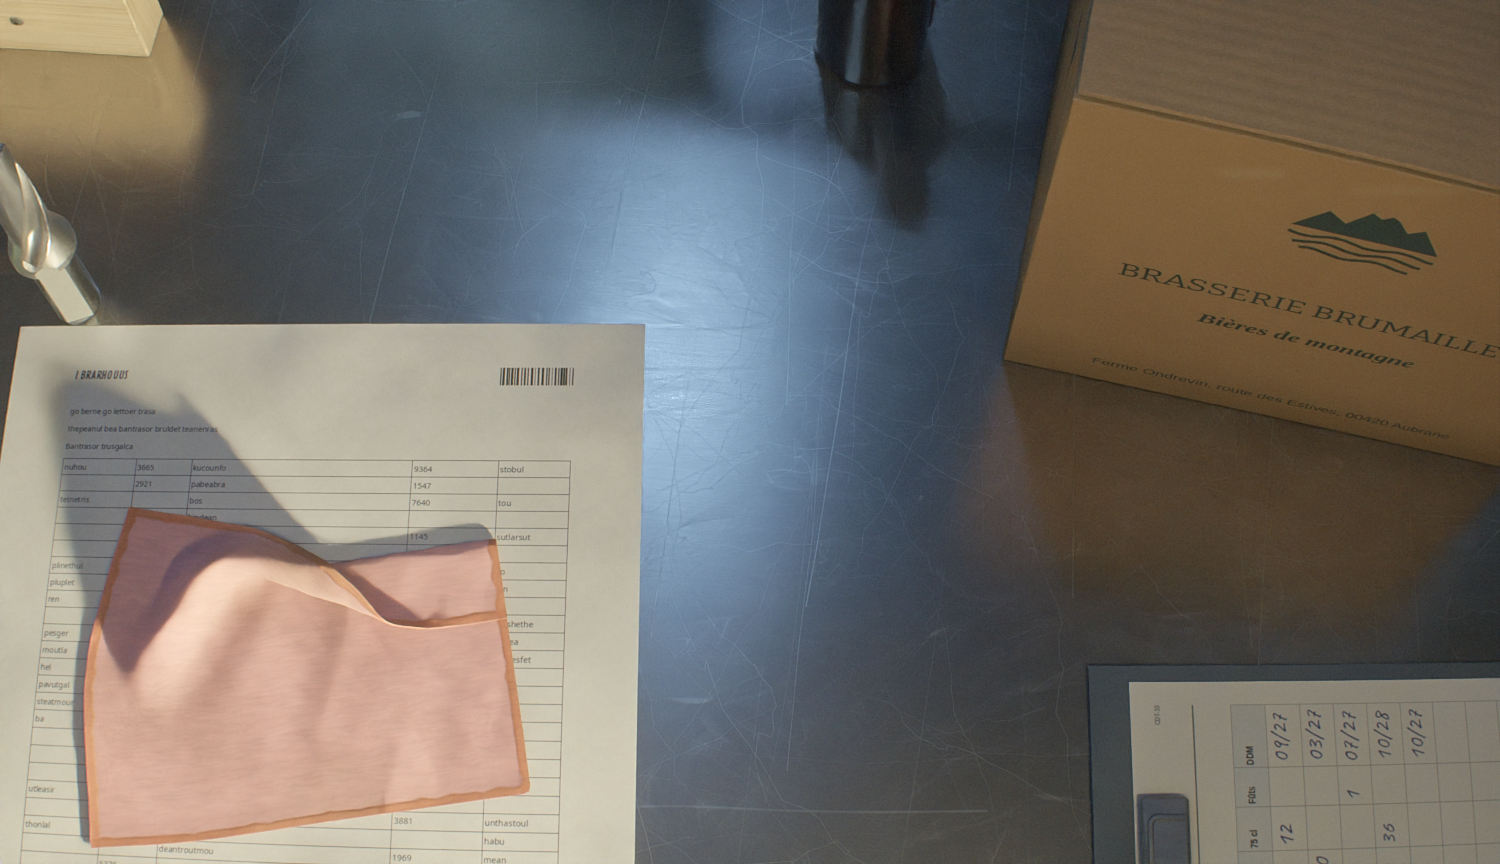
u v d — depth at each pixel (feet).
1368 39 2.522
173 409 3.178
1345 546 3.101
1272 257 2.736
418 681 3.005
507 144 3.369
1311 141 2.461
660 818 2.933
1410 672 3.011
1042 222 2.799
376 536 3.098
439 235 3.302
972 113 3.398
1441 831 2.911
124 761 2.949
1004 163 3.360
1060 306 3.012
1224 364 3.058
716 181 3.343
